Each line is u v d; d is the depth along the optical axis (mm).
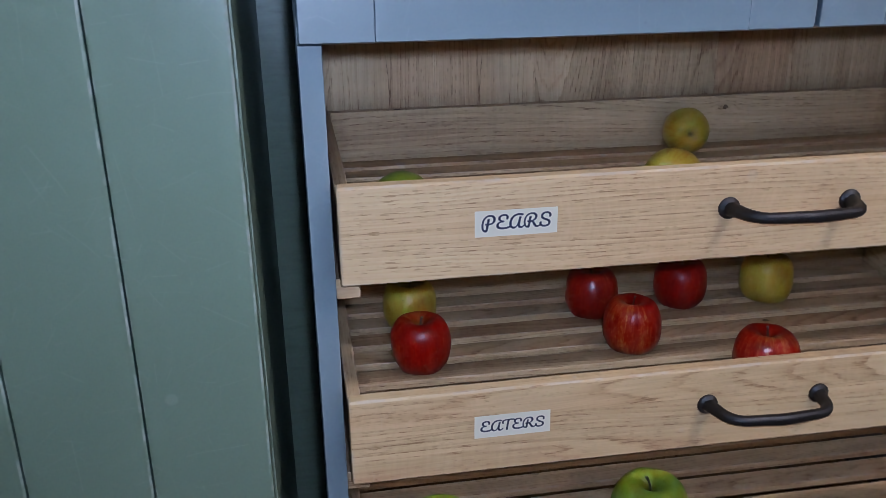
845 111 1221
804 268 1300
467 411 803
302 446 1327
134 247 650
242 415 714
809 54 1210
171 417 704
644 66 1174
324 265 747
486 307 1185
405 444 803
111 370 681
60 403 683
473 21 675
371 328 1111
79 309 659
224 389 703
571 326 1109
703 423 855
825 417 879
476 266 753
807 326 1107
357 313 1156
